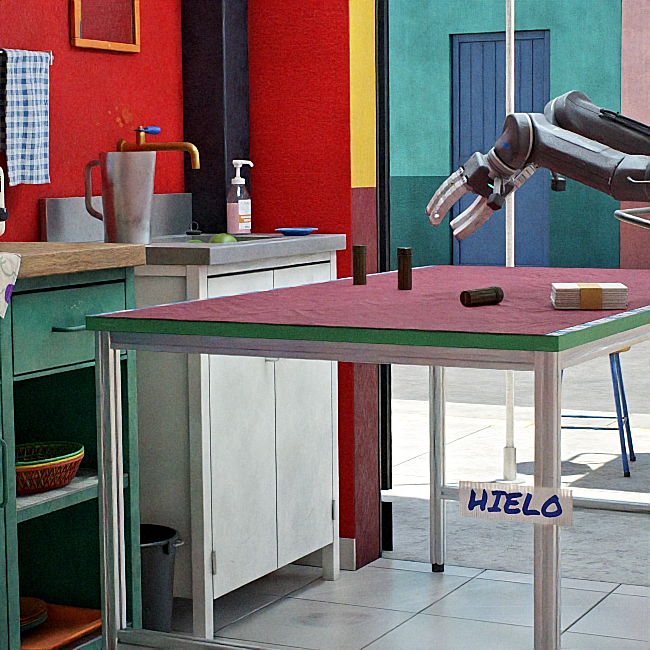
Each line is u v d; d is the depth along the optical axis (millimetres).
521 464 5433
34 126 3330
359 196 3984
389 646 3400
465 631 3502
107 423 2744
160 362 3395
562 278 3482
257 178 4054
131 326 2691
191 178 4000
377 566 4076
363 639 3451
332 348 2532
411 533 4436
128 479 3111
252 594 3823
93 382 3145
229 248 3370
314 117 3969
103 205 3454
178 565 3421
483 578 3948
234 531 3480
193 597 3394
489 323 2523
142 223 3440
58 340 2885
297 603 3741
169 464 3408
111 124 3716
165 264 3355
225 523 3444
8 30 3366
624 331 2654
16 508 2794
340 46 3920
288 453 3693
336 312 2739
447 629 3519
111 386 2737
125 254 3023
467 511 1778
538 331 2396
